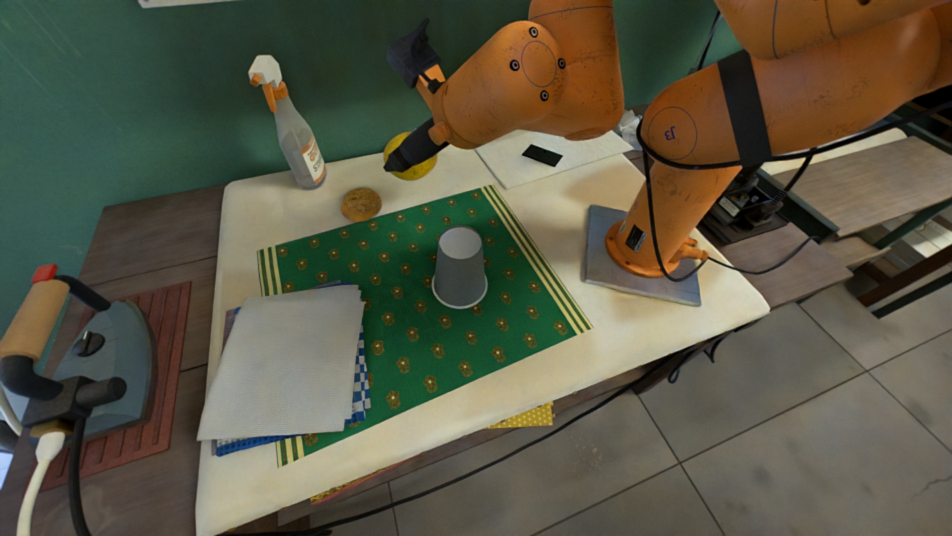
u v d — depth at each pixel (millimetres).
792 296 614
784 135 286
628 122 862
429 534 1037
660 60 920
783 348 1430
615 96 311
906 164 1014
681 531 1059
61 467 425
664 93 358
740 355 1406
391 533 1036
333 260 593
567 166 760
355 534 1032
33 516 401
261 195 684
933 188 952
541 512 1077
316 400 441
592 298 564
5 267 733
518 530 1049
